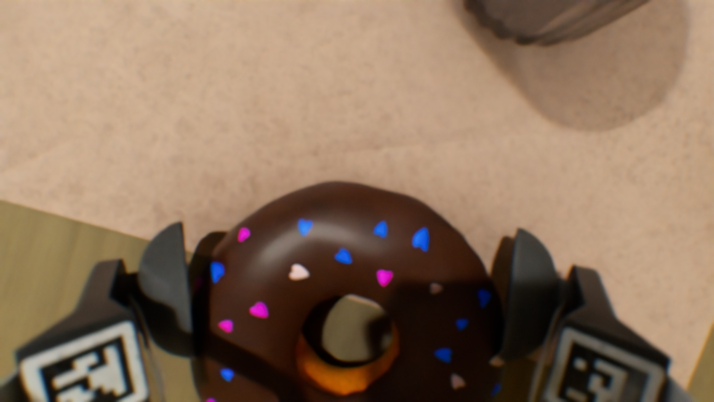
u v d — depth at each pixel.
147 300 0.097
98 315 0.078
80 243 0.139
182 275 0.096
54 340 0.072
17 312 0.140
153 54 0.135
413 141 0.139
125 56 0.134
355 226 0.103
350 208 0.105
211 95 0.136
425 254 0.104
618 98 0.140
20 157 0.136
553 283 0.103
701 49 0.139
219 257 0.108
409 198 0.113
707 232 0.144
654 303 0.145
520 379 0.146
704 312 0.145
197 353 0.107
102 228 0.139
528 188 0.141
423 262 0.104
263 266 0.102
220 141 0.137
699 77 0.140
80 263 0.140
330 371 0.128
